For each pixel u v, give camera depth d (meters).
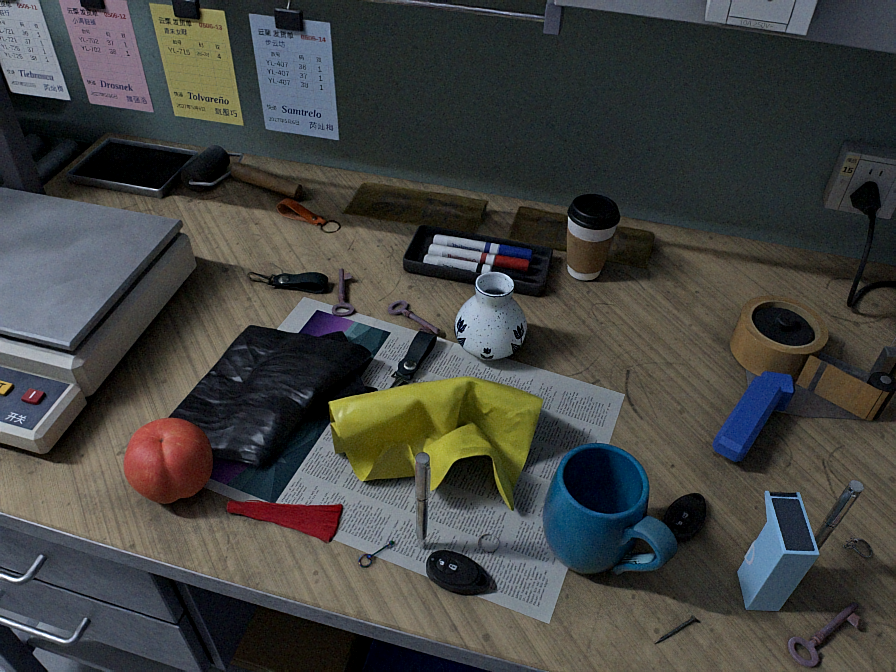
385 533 0.724
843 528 0.735
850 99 0.916
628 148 1.045
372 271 1.011
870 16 0.631
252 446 0.773
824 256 1.055
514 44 0.989
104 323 0.828
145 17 1.108
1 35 0.915
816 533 0.656
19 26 0.899
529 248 1.029
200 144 1.245
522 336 0.864
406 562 0.702
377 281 0.996
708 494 0.763
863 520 0.741
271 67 0.847
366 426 0.744
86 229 0.919
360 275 1.004
